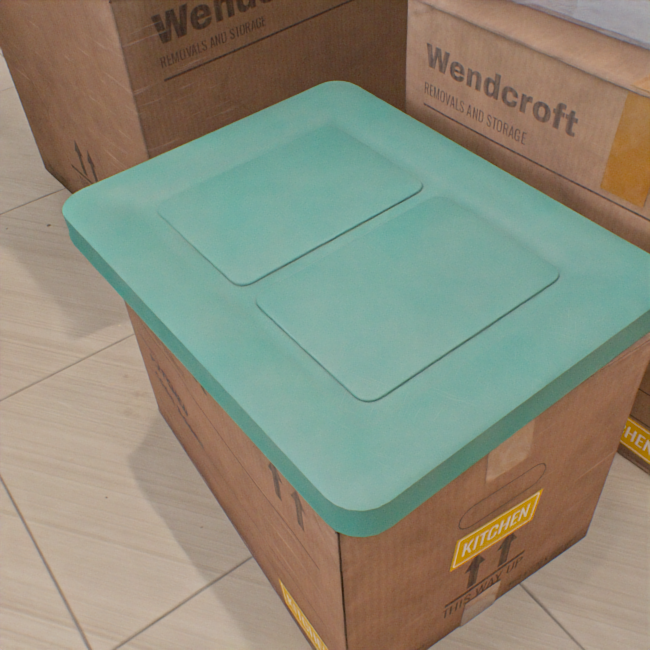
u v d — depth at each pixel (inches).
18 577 35.30
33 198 55.09
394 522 21.51
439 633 31.55
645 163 28.86
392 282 26.42
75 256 50.53
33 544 36.41
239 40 40.14
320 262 27.31
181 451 39.56
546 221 28.17
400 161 31.45
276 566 31.18
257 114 34.05
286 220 29.02
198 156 32.12
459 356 24.15
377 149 32.11
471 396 22.80
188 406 32.46
